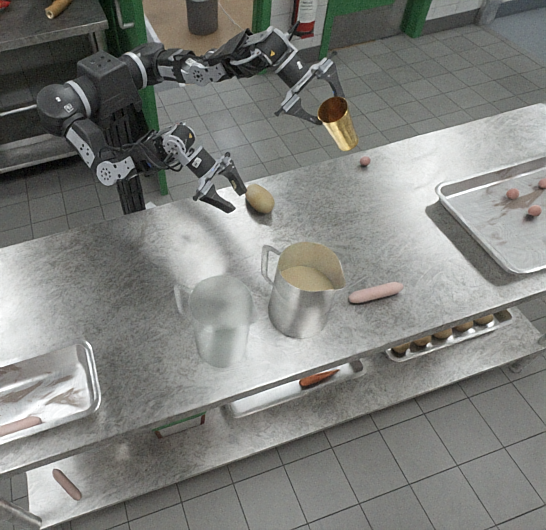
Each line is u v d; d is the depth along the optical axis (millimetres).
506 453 1675
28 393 991
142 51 1239
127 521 1618
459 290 1082
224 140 2902
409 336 1020
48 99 1129
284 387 1652
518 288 1075
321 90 3171
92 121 1251
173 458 1527
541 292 1069
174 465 1513
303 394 1567
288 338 1033
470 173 1319
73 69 2905
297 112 1015
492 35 3470
